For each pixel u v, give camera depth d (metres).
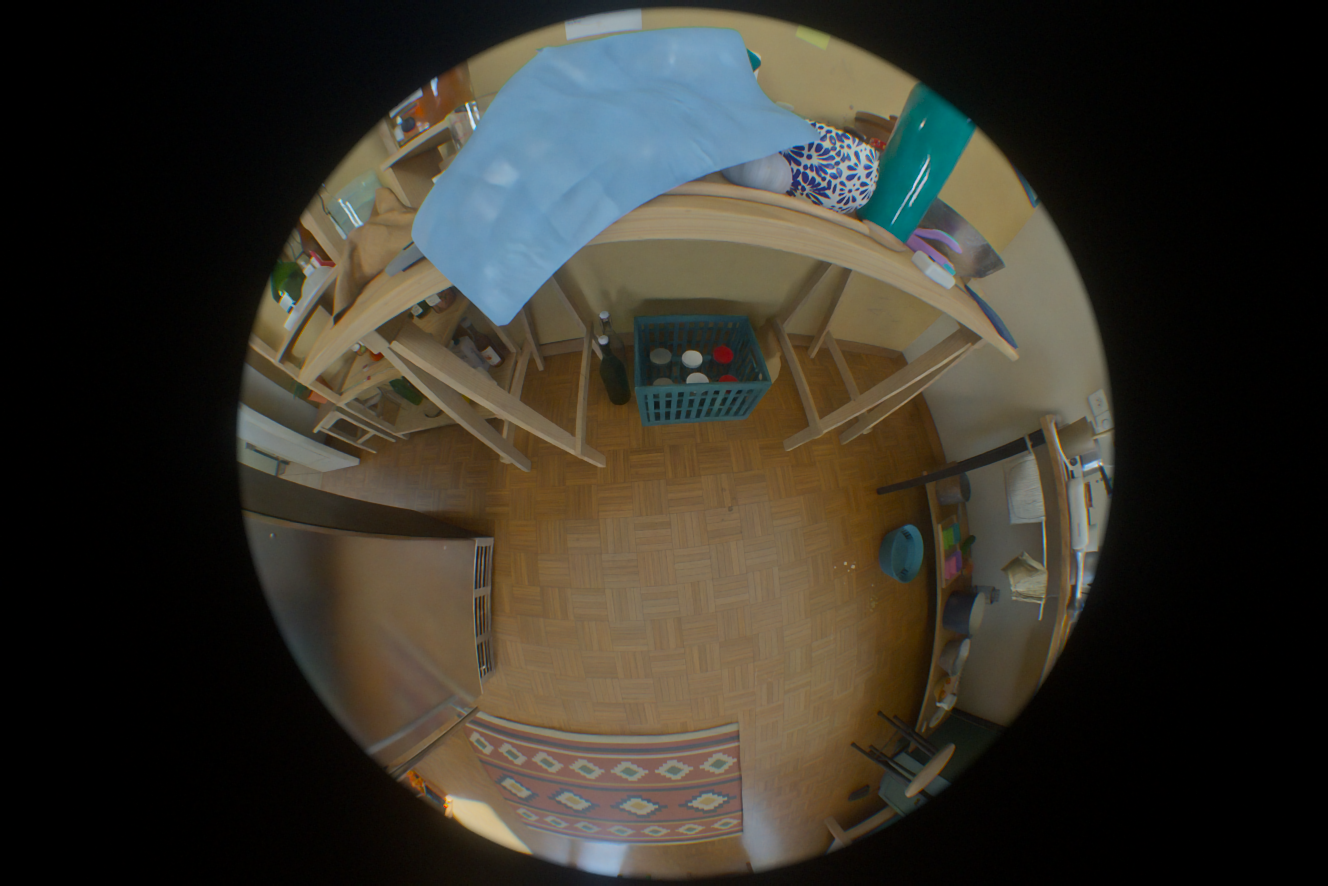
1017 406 0.372
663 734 0.477
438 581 0.373
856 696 0.503
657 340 0.836
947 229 0.114
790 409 0.930
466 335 0.724
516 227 0.084
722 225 0.112
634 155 0.071
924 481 0.578
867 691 0.505
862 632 0.622
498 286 0.109
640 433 0.861
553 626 0.614
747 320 0.741
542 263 0.108
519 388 0.707
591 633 0.620
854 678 0.543
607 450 0.834
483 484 0.759
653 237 0.118
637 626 0.641
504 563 0.671
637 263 0.630
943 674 0.349
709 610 0.671
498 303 0.118
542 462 0.805
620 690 0.547
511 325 0.759
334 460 0.537
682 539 0.748
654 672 0.583
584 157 0.064
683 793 0.320
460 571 0.464
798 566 0.726
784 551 0.744
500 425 0.843
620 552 0.723
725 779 0.360
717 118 0.060
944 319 0.698
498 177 0.057
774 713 0.511
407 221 0.087
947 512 0.632
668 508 0.779
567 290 0.628
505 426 0.634
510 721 0.415
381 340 0.132
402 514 0.498
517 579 0.658
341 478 0.640
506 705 0.450
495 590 0.632
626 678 0.567
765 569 0.722
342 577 0.118
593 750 0.413
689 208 0.101
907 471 0.869
